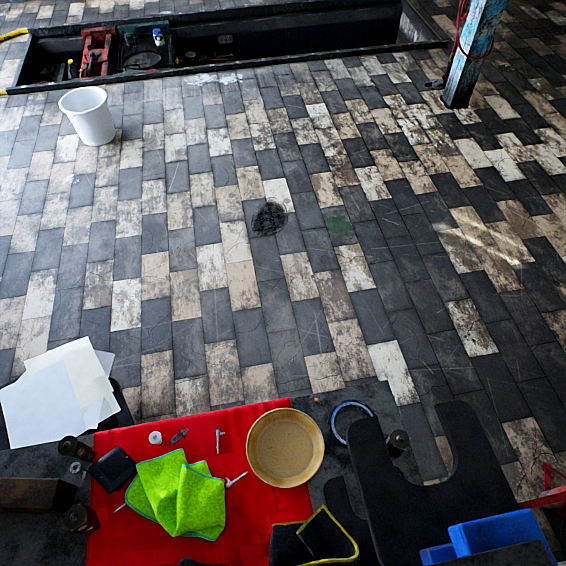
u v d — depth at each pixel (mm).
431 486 419
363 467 431
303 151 2697
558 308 1991
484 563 271
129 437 815
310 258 2190
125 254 2227
